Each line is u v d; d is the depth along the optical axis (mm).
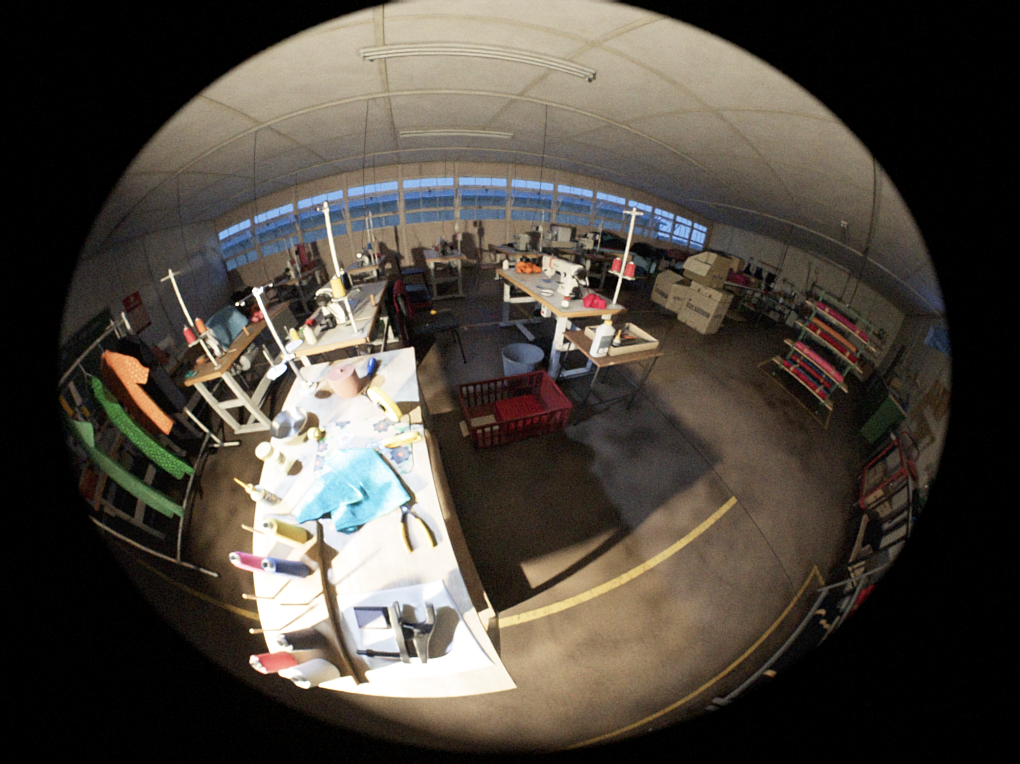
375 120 1199
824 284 2974
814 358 1537
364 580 290
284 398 1702
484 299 3569
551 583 779
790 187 889
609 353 1296
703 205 4242
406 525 416
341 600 234
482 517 1089
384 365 881
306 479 465
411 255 4929
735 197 2430
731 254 6132
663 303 3425
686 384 2013
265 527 248
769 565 511
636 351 1333
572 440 1522
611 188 4785
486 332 2689
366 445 580
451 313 2073
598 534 990
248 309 1479
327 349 1117
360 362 895
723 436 1467
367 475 485
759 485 1039
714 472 1216
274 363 1624
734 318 3826
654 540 912
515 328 2785
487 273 4968
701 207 4585
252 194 2034
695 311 3016
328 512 406
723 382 2048
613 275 4472
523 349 1915
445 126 1715
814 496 754
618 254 4124
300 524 348
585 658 380
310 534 336
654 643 371
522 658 414
